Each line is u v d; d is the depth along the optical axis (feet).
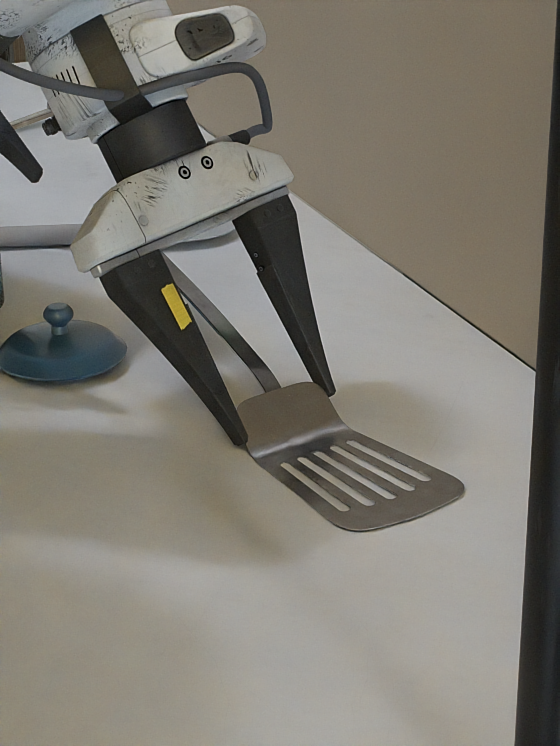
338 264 4.002
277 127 4.545
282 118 4.499
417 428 3.168
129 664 2.451
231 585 2.652
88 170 4.740
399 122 3.816
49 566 2.714
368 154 4.009
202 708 2.348
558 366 1.828
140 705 2.356
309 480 2.979
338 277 3.921
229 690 2.387
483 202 3.499
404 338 3.575
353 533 2.800
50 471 3.024
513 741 2.268
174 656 2.469
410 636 2.510
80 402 3.296
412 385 3.350
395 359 3.472
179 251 4.102
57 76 3.006
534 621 1.973
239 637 2.513
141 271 2.985
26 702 2.367
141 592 2.636
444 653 2.467
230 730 2.299
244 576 2.677
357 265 3.994
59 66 2.996
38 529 2.827
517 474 2.989
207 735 2.290
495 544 2.760
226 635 2.519
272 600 2.609
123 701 2.366
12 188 4.593
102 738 2.287
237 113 4.826
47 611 2.588
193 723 2.315
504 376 3.385
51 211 4.403
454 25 3.486
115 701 2.366
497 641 2.494
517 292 3.427
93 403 3.291
